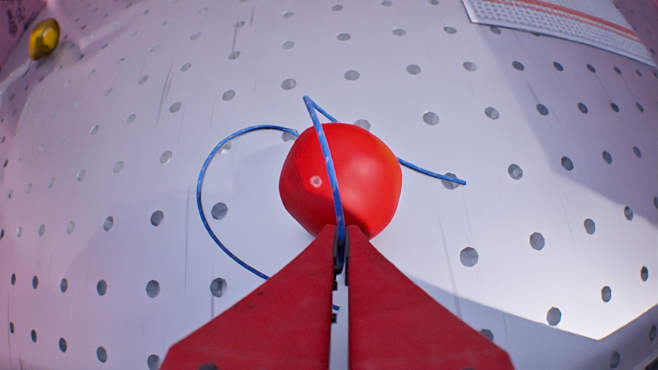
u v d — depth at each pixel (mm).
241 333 67
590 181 185
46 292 178
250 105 236
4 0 344
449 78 233
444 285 168
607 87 224
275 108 232
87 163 229
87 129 249
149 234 195
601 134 202
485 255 173
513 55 243
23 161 246
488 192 190
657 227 160
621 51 244
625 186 180
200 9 313
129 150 229
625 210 178
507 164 197
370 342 66
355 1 288
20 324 163
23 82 330
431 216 187
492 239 176
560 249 168
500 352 59
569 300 153
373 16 274
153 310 172
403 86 232
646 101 215
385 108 224
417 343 65
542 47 248
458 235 180
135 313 171
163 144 228
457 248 177
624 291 147
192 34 291
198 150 222
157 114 243
